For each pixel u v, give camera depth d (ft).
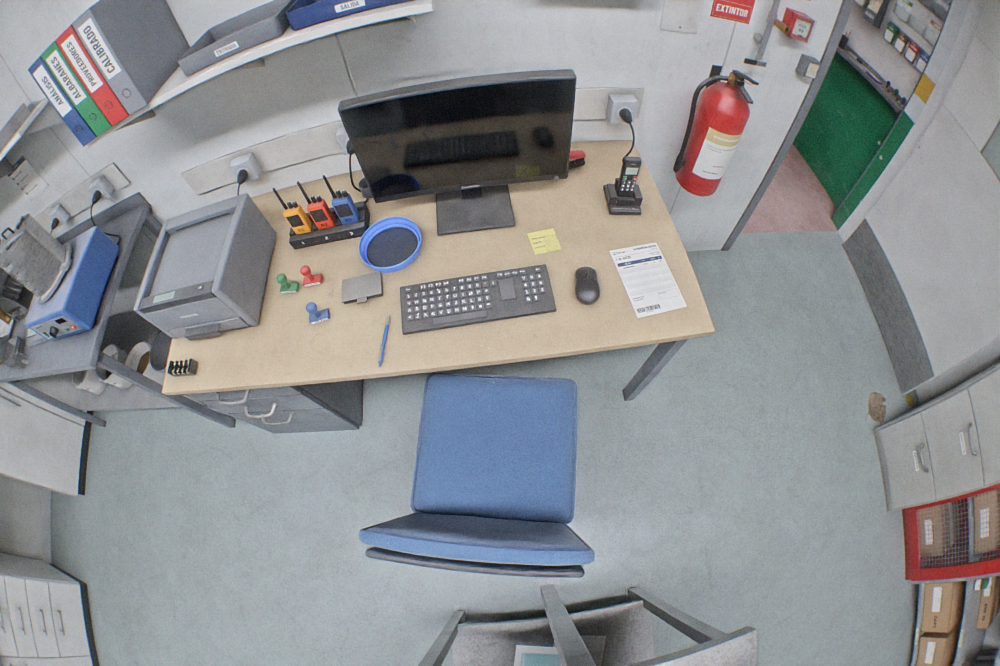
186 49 2.304
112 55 1.503
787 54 2.738
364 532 2.129
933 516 2.929
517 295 3.239
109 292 3.228
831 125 5.800
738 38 2.719
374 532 2.132
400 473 5.088
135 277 5.137
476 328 3.203
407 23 2.726
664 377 5.314
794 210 6.442
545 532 2.424
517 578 4.373
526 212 3.679
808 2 2.076
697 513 4.449
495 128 2.876
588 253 3.421
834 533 3.878
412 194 3.449
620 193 3.492
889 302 4.774
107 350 4.934
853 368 4.922
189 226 3.299
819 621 3.302
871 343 5.044
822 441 4.536
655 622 3.886
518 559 1.997
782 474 4.458
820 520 4.028
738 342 5.406
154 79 2.005
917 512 3.235
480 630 3.541
